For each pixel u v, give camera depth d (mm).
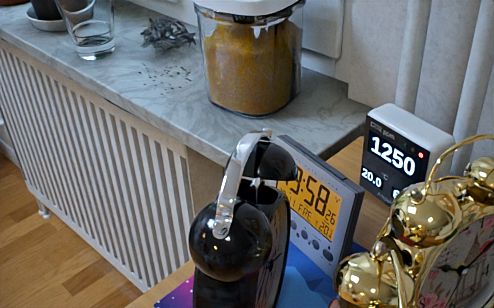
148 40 812
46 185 1470
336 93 703
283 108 678
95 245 1393
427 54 587
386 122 485
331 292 442
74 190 1326
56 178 1395
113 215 1220
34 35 901
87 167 1199
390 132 481
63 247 1624
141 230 1122
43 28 909
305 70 760
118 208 1177
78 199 1344
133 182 1043
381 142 495
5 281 1523
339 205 426
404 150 473
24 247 1630
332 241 439
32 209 1772
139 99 711
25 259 1590
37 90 1190
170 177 919
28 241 1651
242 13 576
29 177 1569
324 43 706
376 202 533
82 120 1084
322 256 454
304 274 458
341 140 623
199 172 882
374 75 650
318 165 438
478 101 519
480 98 517
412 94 571
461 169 567
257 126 646
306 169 449
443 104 600
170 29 820
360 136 629
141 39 870
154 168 948
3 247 1634
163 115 676
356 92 682
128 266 1284
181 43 851
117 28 912
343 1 665
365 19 624
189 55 814
